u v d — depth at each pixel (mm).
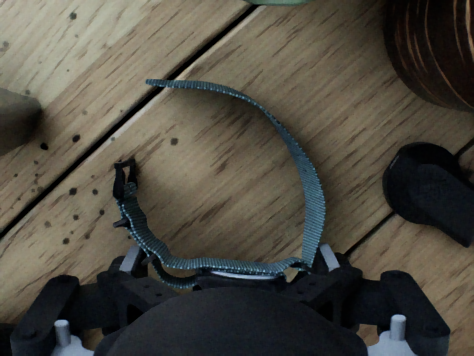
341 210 286
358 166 283
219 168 277
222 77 269
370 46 273
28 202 272
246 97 254
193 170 276
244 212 282
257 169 279
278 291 251
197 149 274
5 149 225
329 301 205
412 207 277
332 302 205
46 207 272
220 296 142
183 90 269
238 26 266
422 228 292
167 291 199
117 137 270
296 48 270
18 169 268
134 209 262
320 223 266
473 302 304
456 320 305
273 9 265
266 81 271
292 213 284
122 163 249
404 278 220
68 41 259
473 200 279
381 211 288
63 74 262
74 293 214
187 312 136
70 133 267
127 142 271
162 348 122
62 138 267
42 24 257
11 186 269
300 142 278
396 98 279
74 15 256
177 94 269
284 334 126
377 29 271
